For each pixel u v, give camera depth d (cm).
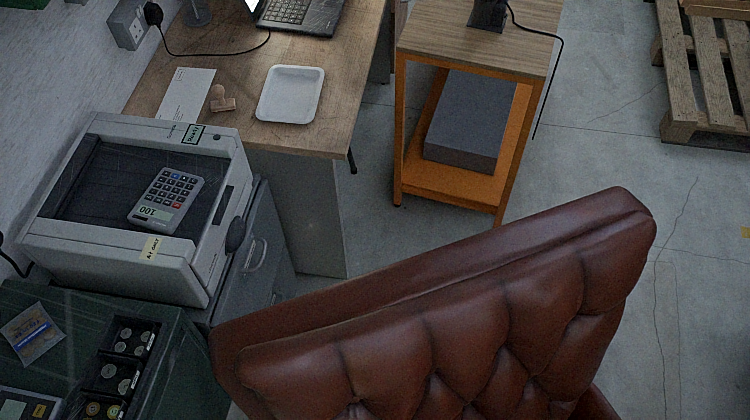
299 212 169.9
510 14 161.3
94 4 133.0
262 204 145.3
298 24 163.8
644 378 181.7
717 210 215.6
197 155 126.9
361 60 157.5
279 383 83.9
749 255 204.9
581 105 246.3
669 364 184.0
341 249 184.2
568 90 251.4
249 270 135.3
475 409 111.7
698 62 241.2
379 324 88.6
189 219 117.6
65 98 127.6
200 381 123.0
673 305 195.1
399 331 88.3
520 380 105.5
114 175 124.3
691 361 184.4
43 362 106.2
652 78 254.3
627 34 270.5
